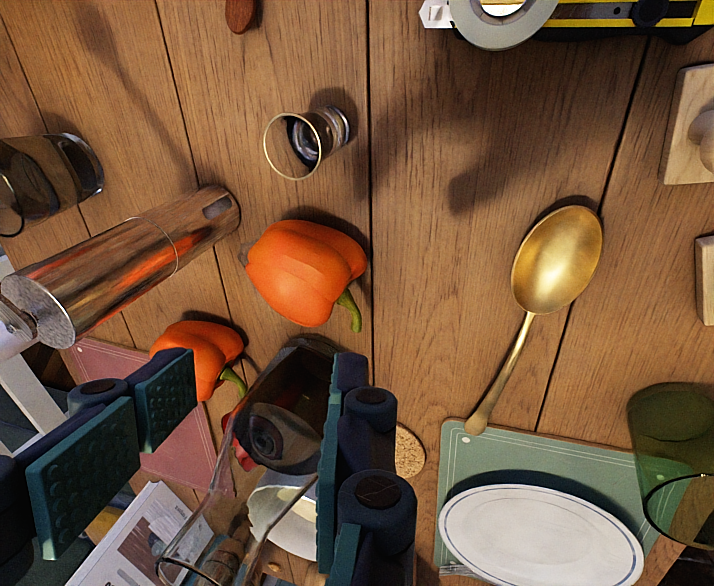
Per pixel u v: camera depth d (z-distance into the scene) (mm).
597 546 414
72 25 319
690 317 284
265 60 286
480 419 374
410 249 325
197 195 325
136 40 308
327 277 288
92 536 1635
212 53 295
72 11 313
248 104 306
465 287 327
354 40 262
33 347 2124
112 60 323
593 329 311
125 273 249
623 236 271
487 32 208
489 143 268
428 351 372
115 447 110
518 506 425
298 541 535
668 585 1134
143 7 294
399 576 71
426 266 329
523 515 430
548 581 459
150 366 138
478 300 329
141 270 259
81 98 351
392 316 365
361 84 274
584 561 434
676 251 265
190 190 338
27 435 1887
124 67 323
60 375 2187
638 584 445
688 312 283
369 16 253
